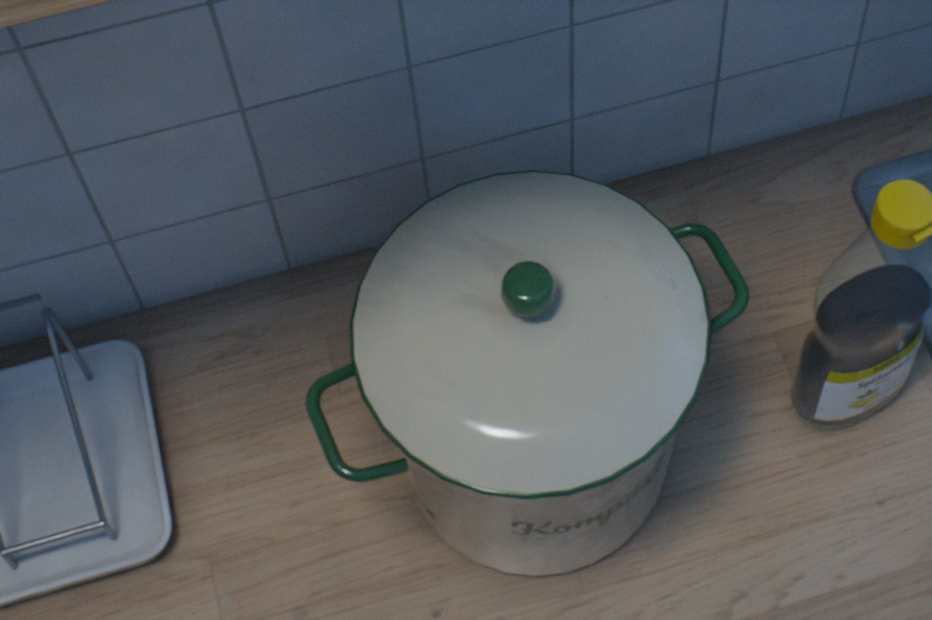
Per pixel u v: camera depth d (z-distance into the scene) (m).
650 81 1.029
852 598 0.945
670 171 1.119
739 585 0.951
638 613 0.943
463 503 0.863
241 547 0.972
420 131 0.998
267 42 0.886
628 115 1.054
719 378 1.028
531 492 0.807
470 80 0.971
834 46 1.061
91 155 0.920
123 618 0.949
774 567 0.957
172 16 0.846
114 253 1.006
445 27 0.922
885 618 0.938
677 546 0.966
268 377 1.037
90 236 0.983
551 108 1.021
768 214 1.097
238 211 1.009
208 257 1.041
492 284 0.856
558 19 0.948
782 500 0.981
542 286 0.821
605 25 0.966
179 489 0.995
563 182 0.908
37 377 1.030
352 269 1.081
